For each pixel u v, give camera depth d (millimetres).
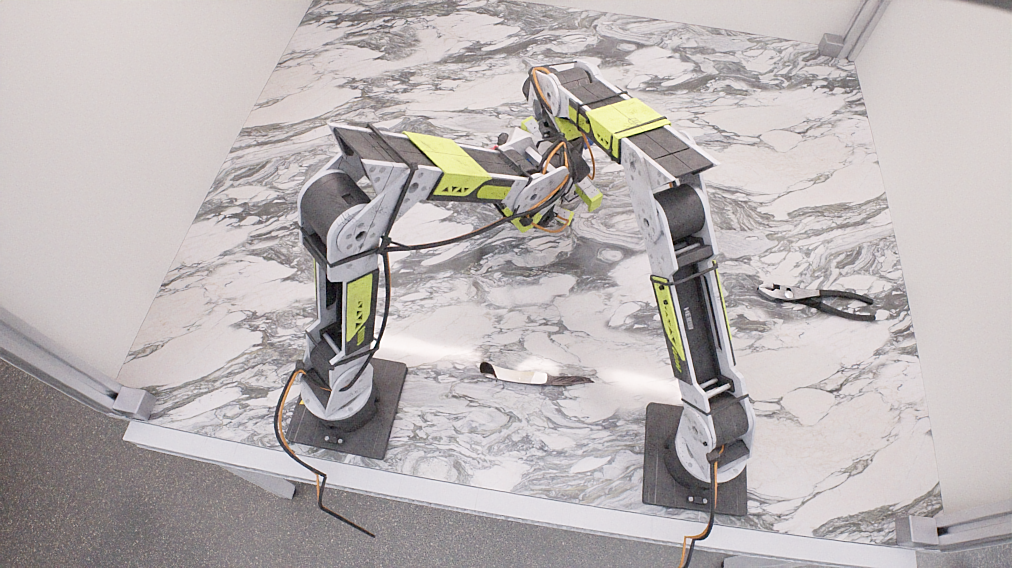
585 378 858
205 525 1482
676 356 675
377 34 1236
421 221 995
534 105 834
